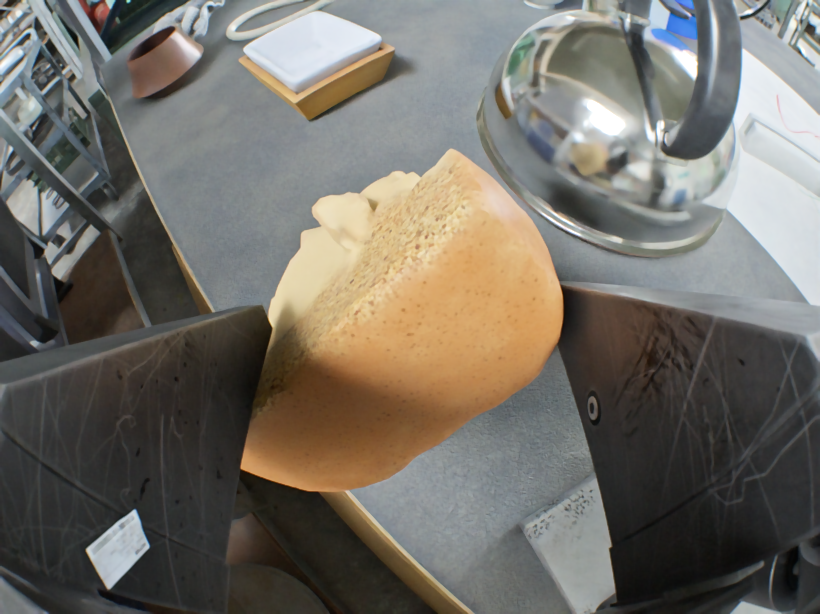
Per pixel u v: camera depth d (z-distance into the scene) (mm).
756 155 256
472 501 185
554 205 214
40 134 1001
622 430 67
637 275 225
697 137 125
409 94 304
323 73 264
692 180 164
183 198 284
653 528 51
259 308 112
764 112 288
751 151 256
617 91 160
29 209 1661
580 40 169
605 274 227
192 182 290
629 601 52
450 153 85
